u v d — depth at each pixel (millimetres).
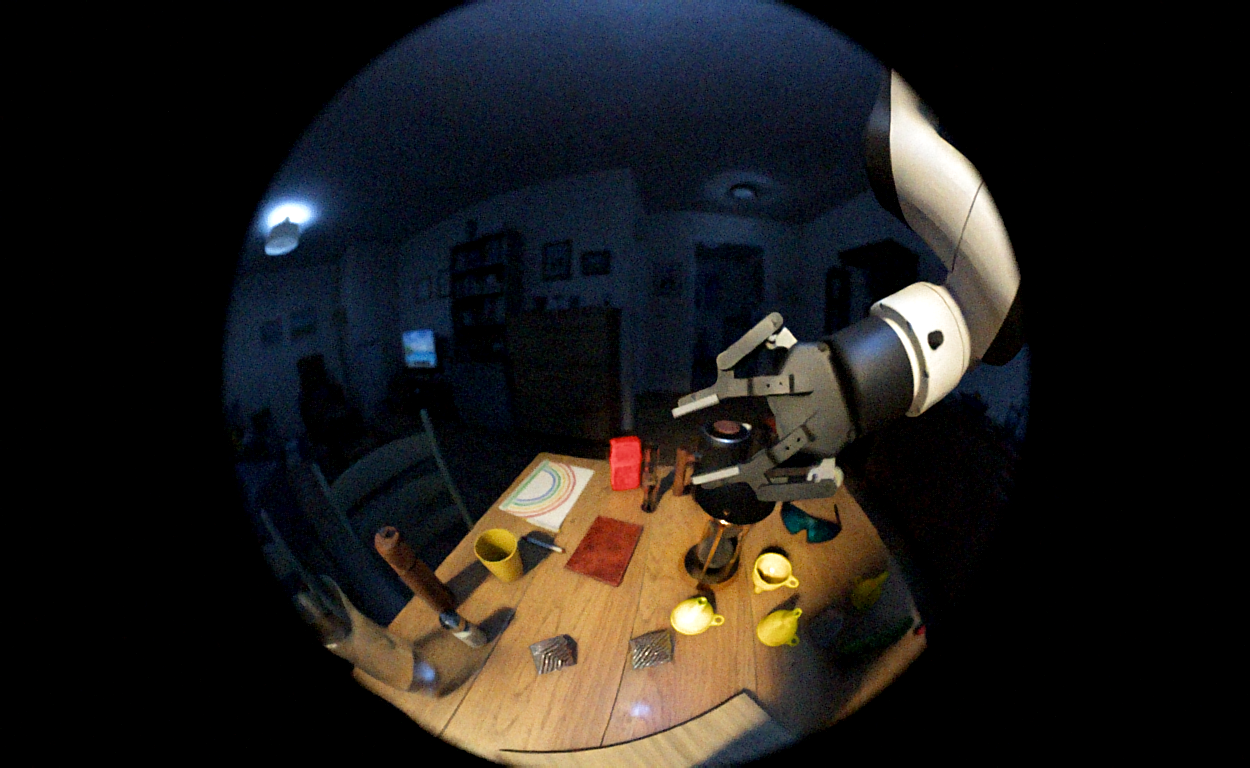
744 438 399
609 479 564
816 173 1188
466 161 1200
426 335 2349
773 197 1914
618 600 263
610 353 1833
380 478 355
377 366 2320
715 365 5095
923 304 67
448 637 136
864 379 94
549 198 1932
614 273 2035
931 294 63
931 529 314
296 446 837
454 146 949
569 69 528
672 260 3038
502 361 2006
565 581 292
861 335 103
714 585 265
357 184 683
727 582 267
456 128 764
